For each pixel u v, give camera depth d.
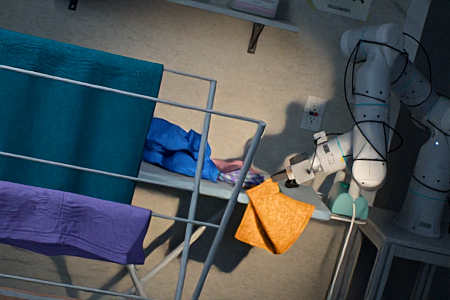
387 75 3.247
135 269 3.802
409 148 5.118
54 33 3.596
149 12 3.619
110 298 3.813
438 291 5.291
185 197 3.769
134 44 3.635
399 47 3.271
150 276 3.571
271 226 3.317
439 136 3.466
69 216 2.104
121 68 2.405
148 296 3.828
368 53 3.274
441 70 5.057
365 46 3.285
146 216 2.139
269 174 3.707
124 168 2.448
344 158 3.332
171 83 3.678
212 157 3.750
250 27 3.671
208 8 3.459
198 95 3.699
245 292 3.869
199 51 3.667
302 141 3.777
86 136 2.428
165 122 3.415
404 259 5.234
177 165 3.342
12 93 2.356
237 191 2.140
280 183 3.612
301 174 3.332
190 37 3.653
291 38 3.696
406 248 3.388
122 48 3.633
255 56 3.694
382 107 3.229
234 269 3.846
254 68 3.702
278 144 3.769
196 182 2.439
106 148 2.446
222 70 3.690
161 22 3.631
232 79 3.701
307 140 3.779
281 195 3.371
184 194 3.766
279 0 3.664
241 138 3.749
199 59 3.673
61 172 2.414
